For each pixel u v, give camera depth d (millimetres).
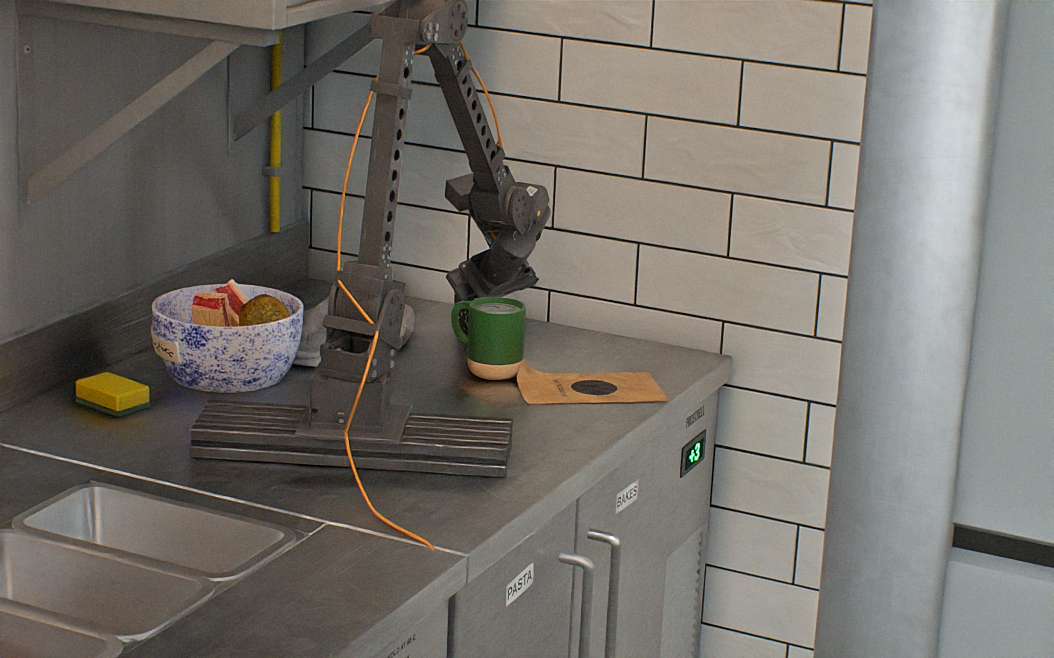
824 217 3242
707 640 3511
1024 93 361
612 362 3293
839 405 387
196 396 3058
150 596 2478
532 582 2792
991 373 375
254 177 3489
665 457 3186
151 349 3252
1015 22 358
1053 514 376
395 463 2809
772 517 3407
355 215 3608
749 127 3263
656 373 3251
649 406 3104
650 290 3401
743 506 3423
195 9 2690
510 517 2679
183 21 2753
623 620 3137
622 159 3366
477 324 3158
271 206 3523
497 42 3412
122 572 2489
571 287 3461
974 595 387
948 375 375
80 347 3099
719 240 3328
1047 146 361
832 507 392
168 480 2746
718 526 3451
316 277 3674
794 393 3335
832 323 3279
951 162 365
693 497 3355
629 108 3340
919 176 369
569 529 2882
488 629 2688
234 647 2296
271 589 2442
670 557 3314
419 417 2899
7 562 2559
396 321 2837
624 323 3435
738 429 3393
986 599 386
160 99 2817
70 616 2341
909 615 390
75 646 2311
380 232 2812
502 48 3410
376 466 2812
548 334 3415
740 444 3398
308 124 3605
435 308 3523
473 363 3180
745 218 3299
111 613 2509
